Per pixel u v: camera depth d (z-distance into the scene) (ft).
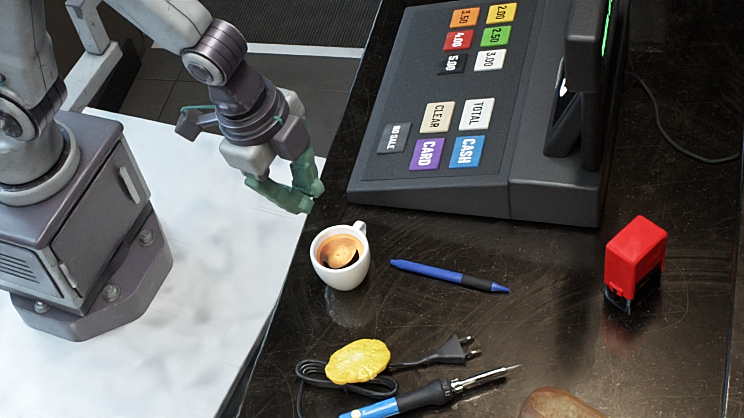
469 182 4.074
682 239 3.924
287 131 3.424
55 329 4.736
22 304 4.764
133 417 4.455
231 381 4.443
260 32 9.647
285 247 4.785
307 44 9.404
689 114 4.255
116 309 4.657
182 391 4.472
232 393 4.461
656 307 3.788
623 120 4.319
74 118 4.558
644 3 4.674
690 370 3.614
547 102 4.150
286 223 4.864
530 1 4.542
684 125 4.229
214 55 3.194
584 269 3.955
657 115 4.271
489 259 4.085
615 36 4.268
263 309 4.617
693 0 4.615
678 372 3.621
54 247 4.276
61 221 4.277
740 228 3.136
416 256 4.177
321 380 3.886
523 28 4.459
